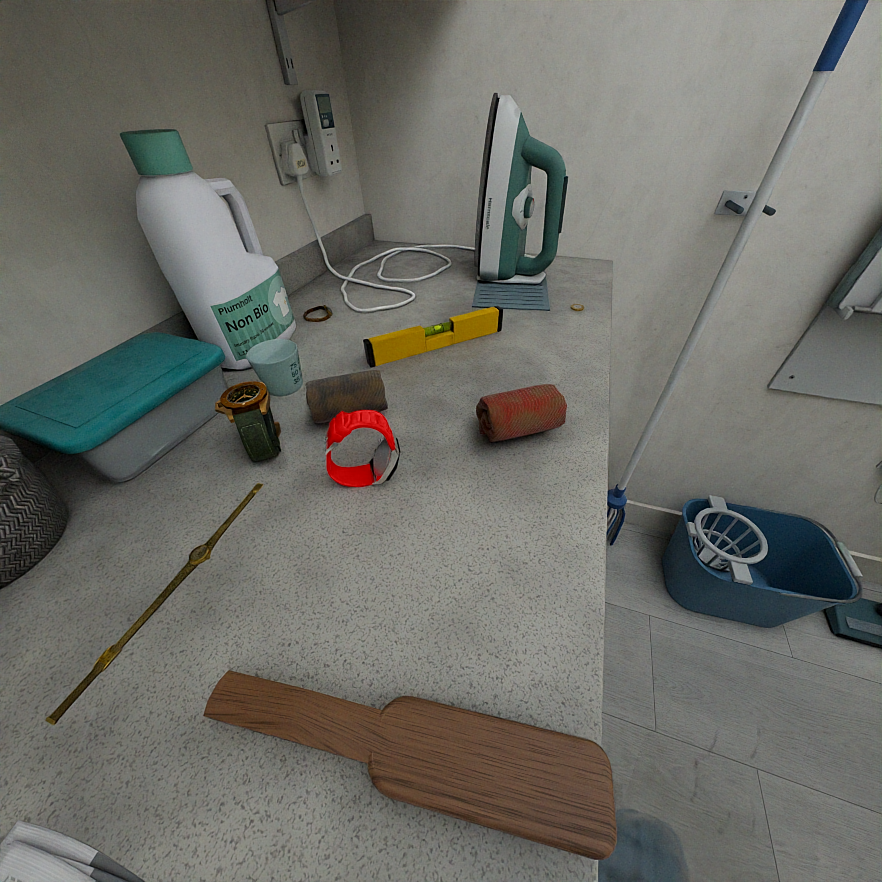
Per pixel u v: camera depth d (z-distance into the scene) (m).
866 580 1.206
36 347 0.407
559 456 0.405
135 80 0.442
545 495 0.367
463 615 0.285
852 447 0.953
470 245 0.922
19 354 0.395
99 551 0.331
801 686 1.004
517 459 0.402
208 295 0.458
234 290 0.477
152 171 0.389
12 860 0.194
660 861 0.782
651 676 1.026
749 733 0.933
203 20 0.499
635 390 1.039
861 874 0.765
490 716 0.212
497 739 0.203
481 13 0.657
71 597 0.301
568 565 0.313
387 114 0.798
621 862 0.782
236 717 0.214
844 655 1.055
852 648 1.068
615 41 0.630
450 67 0.717
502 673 0.257
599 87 0.672
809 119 0.619
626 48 0.631
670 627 1.118
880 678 1.014
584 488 0.372
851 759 0.894
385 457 0.366
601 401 0.472
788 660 1.049
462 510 0.356
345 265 0.848
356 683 0.254
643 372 0.997
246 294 0.495
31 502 0.308
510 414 0.382
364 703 0.246
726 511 1.080
